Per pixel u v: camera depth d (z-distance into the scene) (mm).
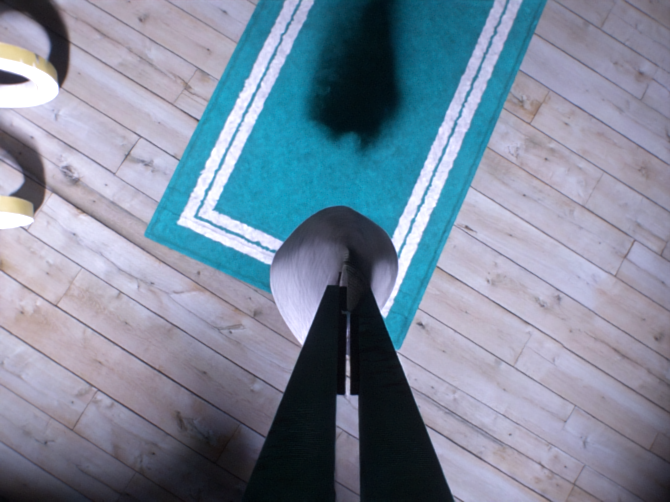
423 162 552
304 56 556
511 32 570
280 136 547
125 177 539
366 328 110
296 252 234
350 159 549
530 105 566
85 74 546
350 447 526
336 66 557
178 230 534
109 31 551
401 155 552
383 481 78
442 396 535
